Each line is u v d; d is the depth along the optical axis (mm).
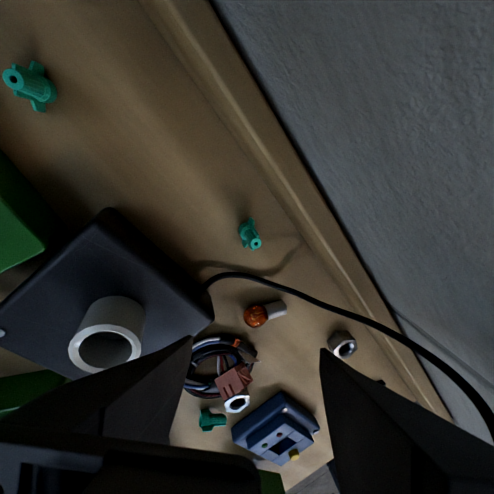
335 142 109
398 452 59
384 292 210
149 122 170
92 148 169
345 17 63
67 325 175
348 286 206
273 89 124
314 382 336
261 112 129
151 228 200
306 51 84
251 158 179
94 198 182
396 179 91
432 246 101
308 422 337
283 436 314
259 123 131
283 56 97
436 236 94
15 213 144
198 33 110
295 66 95
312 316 284
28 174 167
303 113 115
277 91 122
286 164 143
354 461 80
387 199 105
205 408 306
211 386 262
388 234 127
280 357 300
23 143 159
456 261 94
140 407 78
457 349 157
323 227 167
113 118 165
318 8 68
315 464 435
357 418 80
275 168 144
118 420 66
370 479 70
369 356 341
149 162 181
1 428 51
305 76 94
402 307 196
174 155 182
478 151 58
